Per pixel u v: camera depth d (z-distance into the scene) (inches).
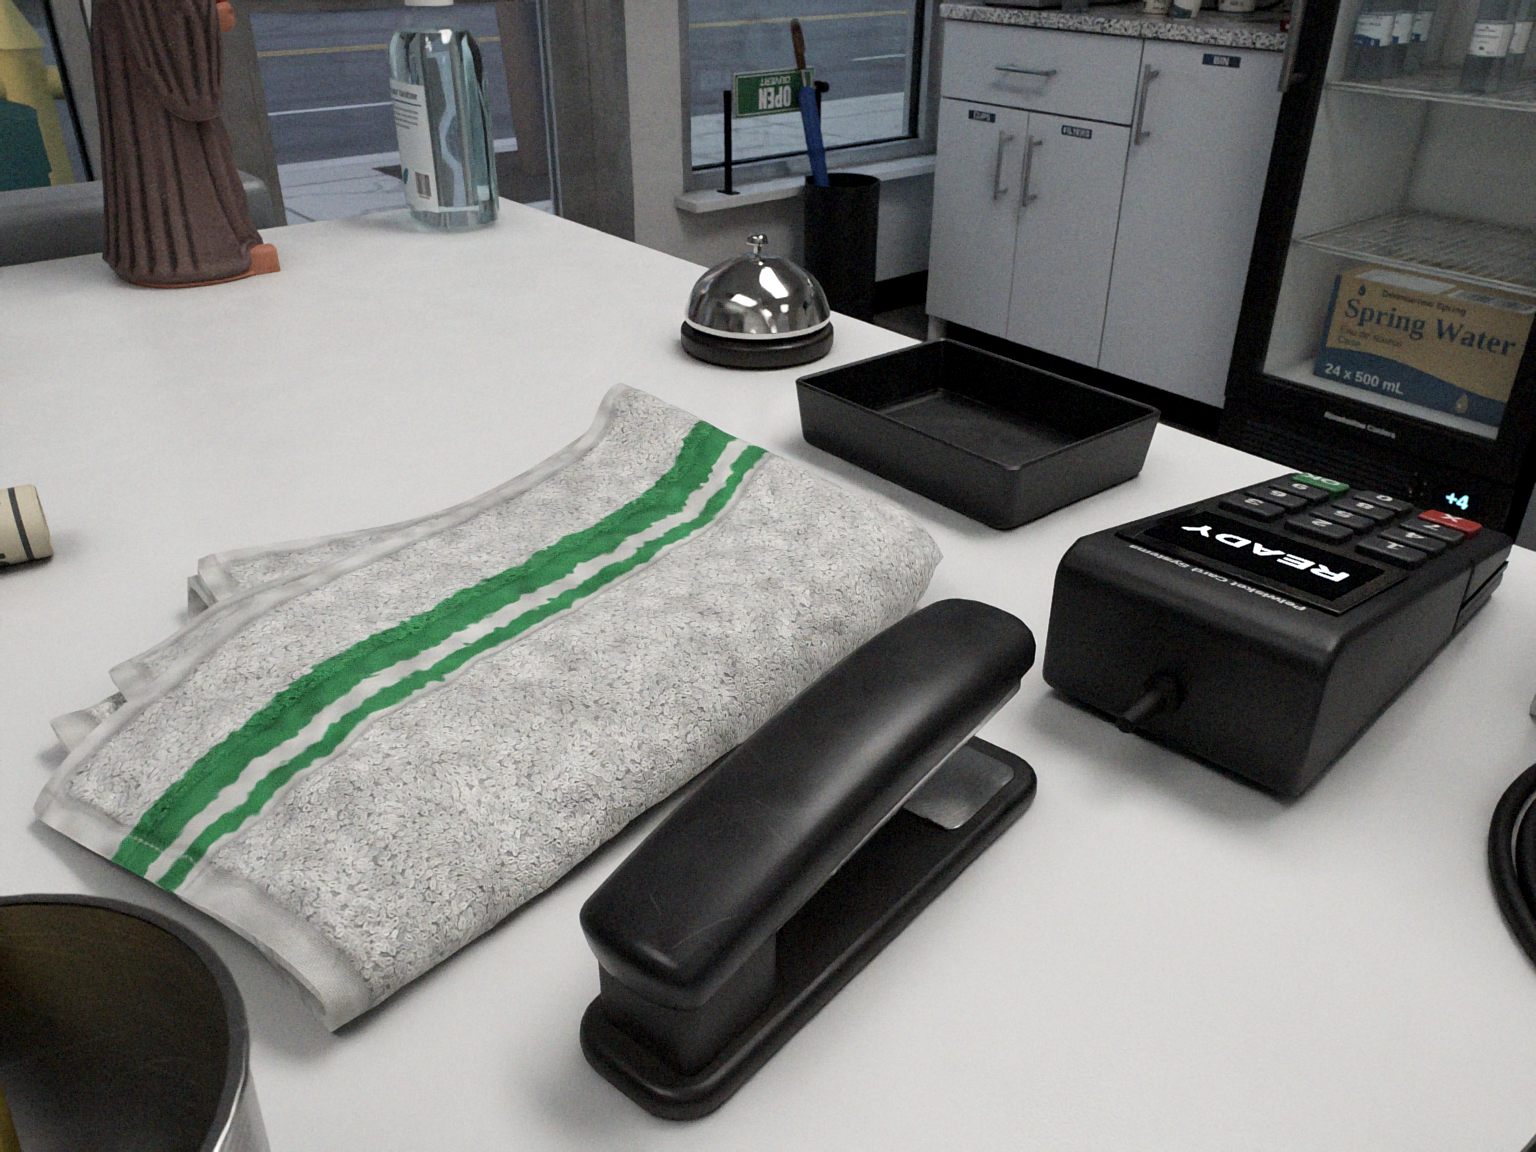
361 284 31.22
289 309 29.31
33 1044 7.10
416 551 15.89
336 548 17.49
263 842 11.45
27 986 6.91
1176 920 12.04
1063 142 117.44
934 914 12.08
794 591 15.12
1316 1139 9.93
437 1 33.70
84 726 14.05
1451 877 12.60
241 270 31.35
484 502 17.22
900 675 11.58
